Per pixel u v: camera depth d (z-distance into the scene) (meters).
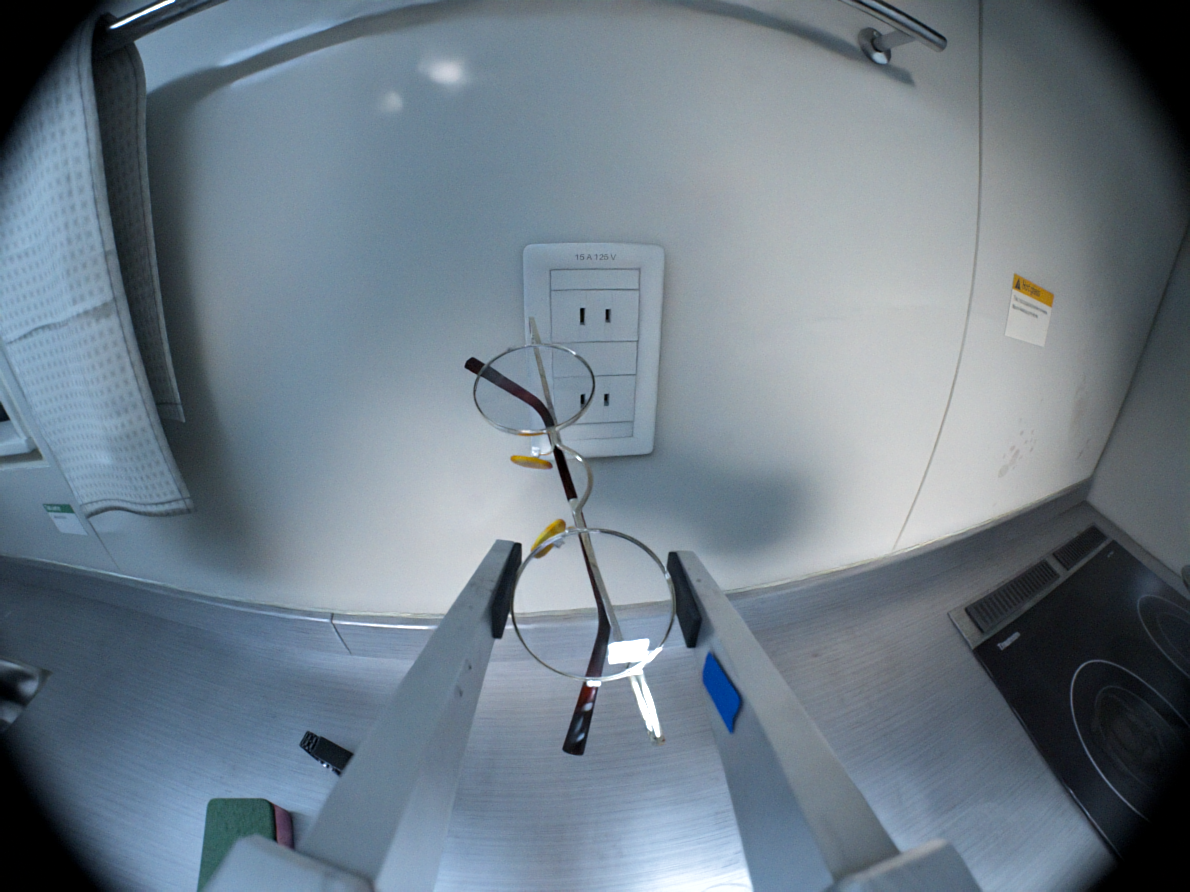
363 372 0.221
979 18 0.117
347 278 0.194
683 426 0.264
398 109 0.153
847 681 0.300
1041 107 0.147
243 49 0.104
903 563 0.363
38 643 0.180
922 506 0.344
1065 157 0.169
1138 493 0.342
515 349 0.143
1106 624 0.237
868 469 0.306
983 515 0.385
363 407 0.231
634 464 0.273
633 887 0.166
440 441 0.248
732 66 0.159
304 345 0.206
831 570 0.357
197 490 0.236
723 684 0.064
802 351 0.249
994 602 0.326
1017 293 0.241
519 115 0.167
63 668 0.175
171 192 0.133
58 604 0.233
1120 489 0.383
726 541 0.317
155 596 0.269
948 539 0.377
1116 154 0.159
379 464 0.250
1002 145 0.171
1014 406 0.306
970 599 0.349
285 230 0.172
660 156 0.186
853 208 0.205
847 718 0.267
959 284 0.234
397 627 0.306
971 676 0.263
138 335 0.149
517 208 0.192
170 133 0.114
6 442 0.156
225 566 0.274
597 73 0.159
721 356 0.245
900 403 0.279
